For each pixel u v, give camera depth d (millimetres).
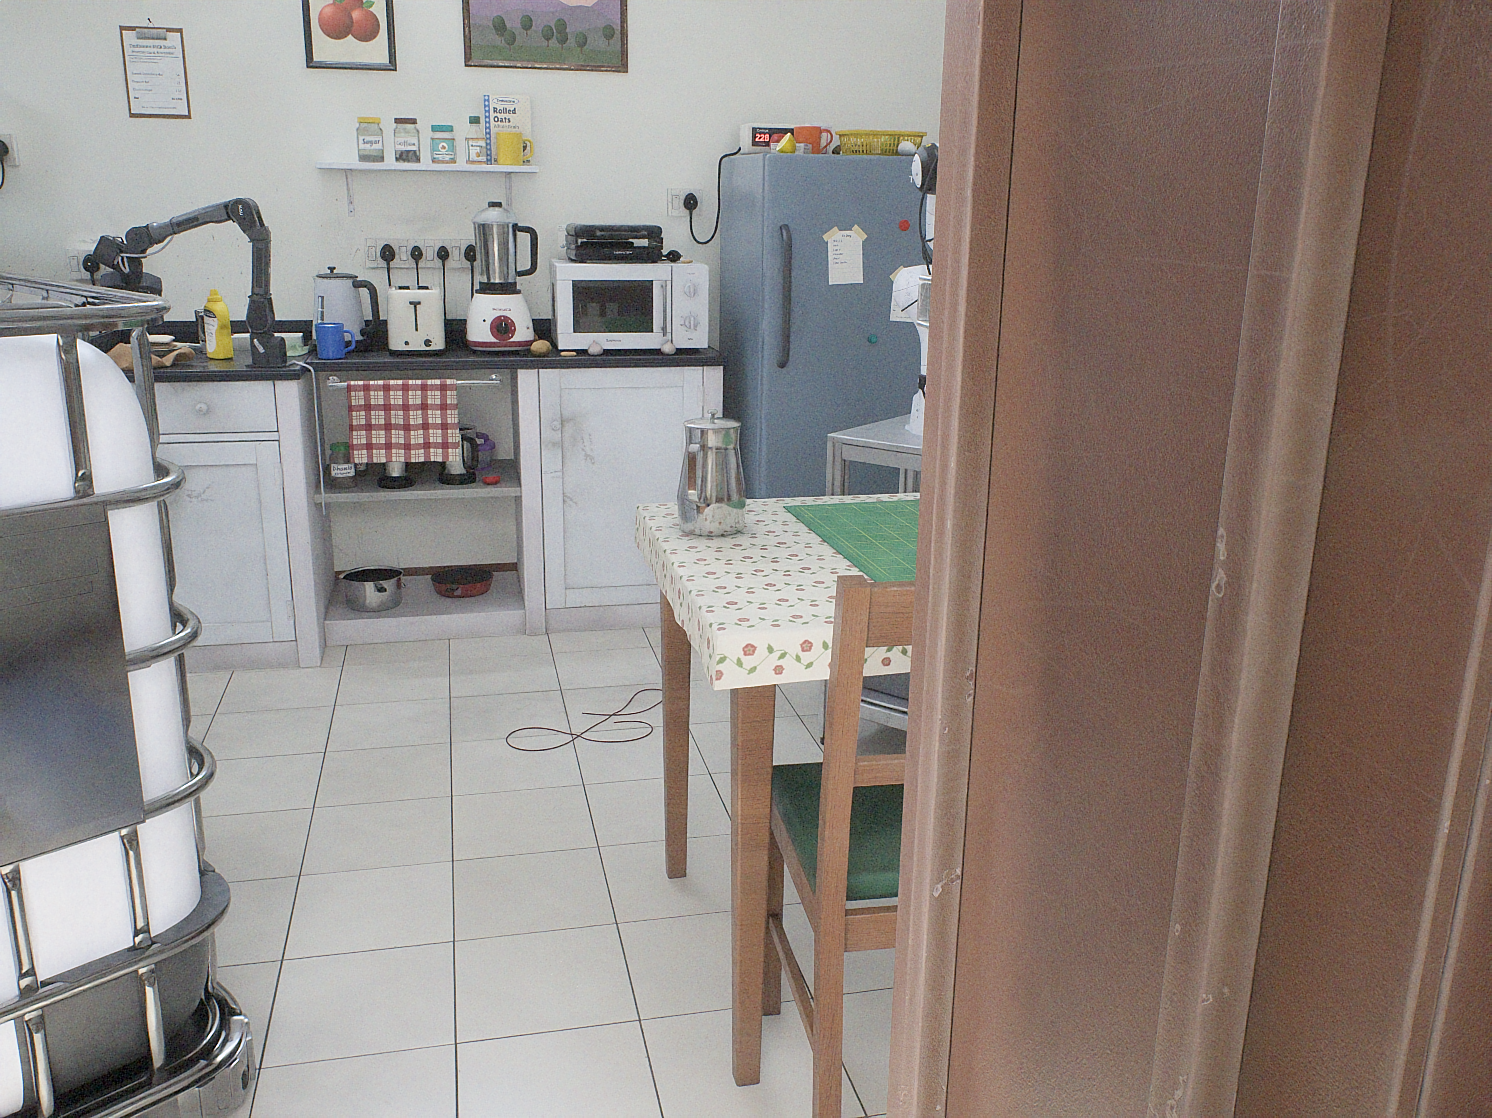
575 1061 2027
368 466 4093
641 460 3897
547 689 3537
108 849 1687
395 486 3790
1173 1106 229
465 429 3815
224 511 3509
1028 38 288
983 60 291
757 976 1925
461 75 3899
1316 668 201
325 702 3424
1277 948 214
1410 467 179
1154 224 241
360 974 2243
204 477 3473
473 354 3776
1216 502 225
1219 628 208
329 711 3366
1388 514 184
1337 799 198
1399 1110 190
